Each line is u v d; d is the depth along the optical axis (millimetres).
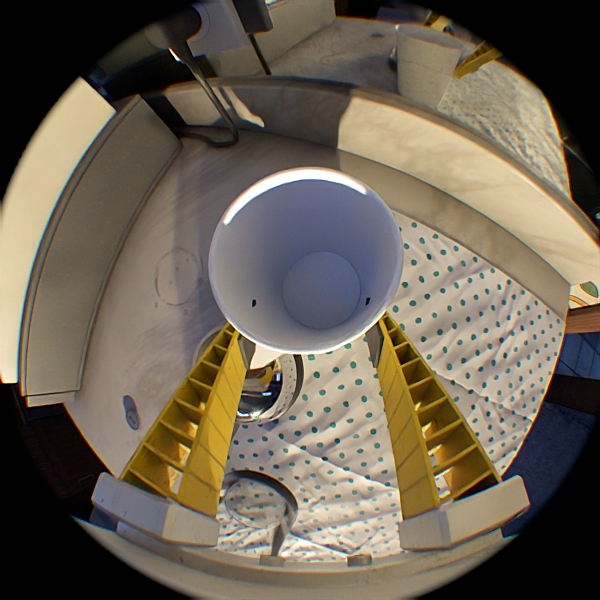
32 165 80
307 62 115
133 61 120
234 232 107
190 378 76
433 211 176
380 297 91
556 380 732
